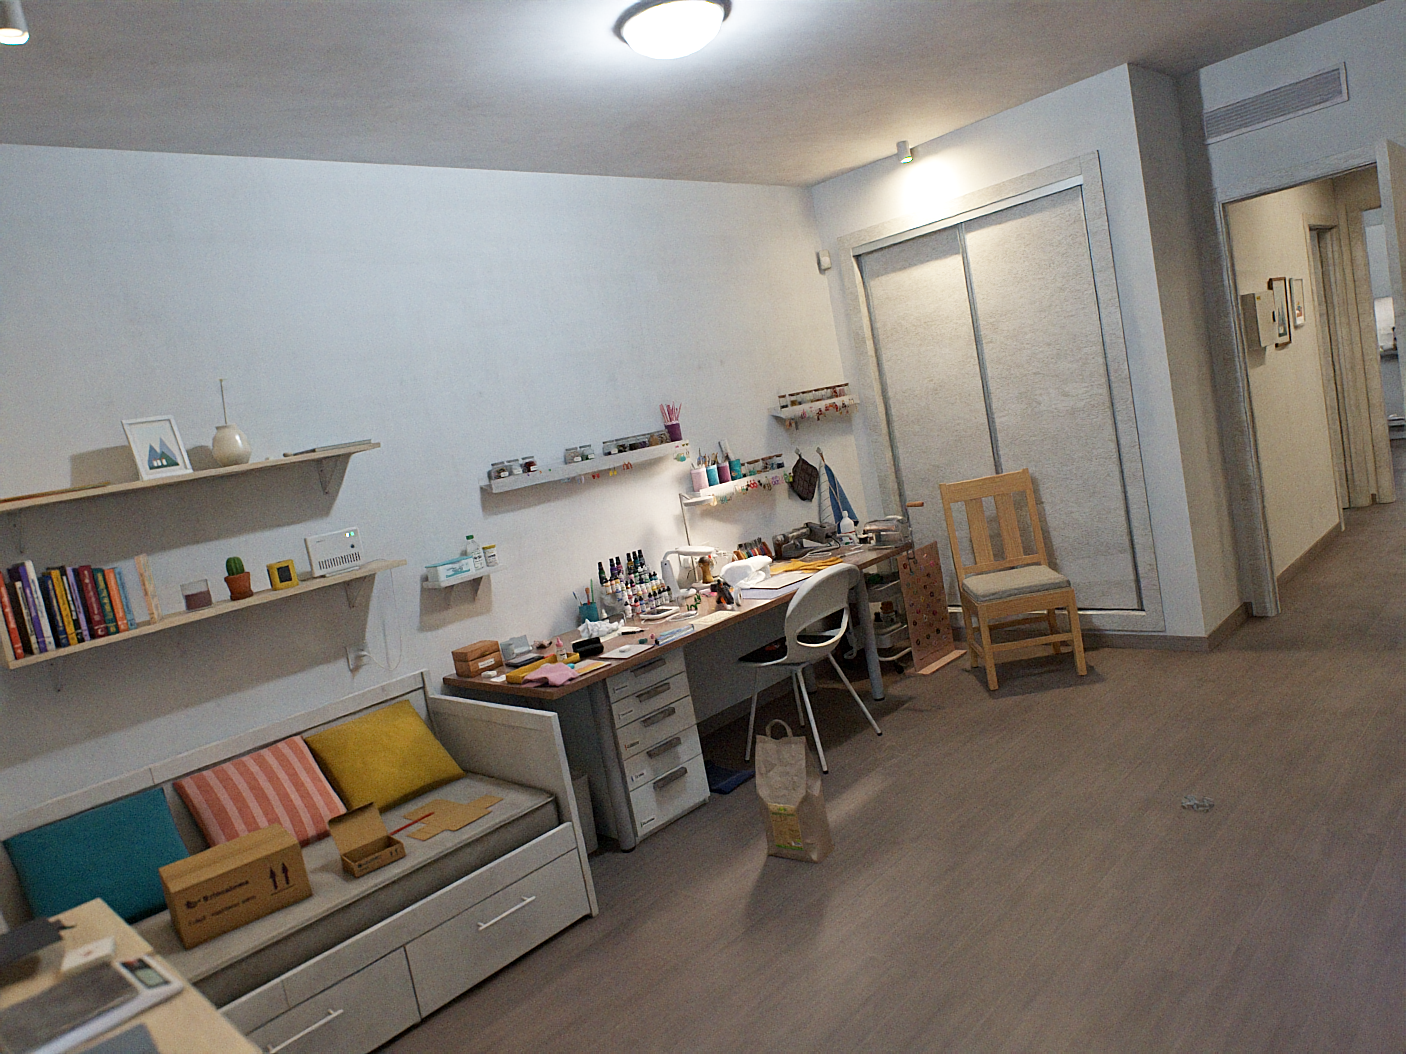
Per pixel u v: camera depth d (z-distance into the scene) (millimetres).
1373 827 2799
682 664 3823
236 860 2589
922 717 4401
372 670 3567
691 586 4666
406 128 3376
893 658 5109
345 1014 2564
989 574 4862
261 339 3354
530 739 3197
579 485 4286
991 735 4034
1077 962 2445
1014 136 4689
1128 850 2929
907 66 3745
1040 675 4665
